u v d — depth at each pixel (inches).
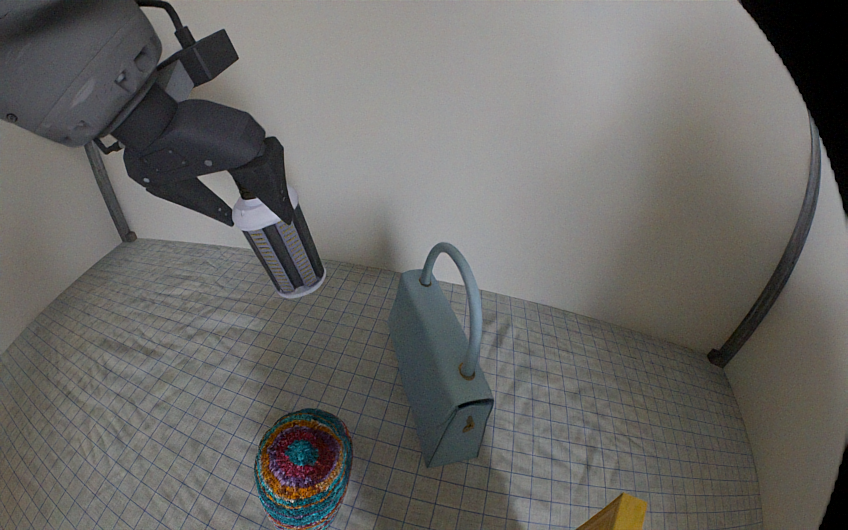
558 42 9.15
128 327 20.96
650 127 9.57
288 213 11.40
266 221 11.86
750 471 7.94
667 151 9.81
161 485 12.65
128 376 17.54
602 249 16.07
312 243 14.82
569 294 19.45
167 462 13.56
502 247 19.34
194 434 14.79
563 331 19.00
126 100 4.56
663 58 6.33
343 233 23.33
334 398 16.32
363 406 15.91
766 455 7.01
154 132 6.13
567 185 14.56
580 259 17.32
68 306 23.72
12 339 20.36
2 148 13.94
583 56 9.02
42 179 19.64
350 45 13.22
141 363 18.33
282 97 16.75
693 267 12.96
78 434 14.24
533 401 15.36
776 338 8.12
